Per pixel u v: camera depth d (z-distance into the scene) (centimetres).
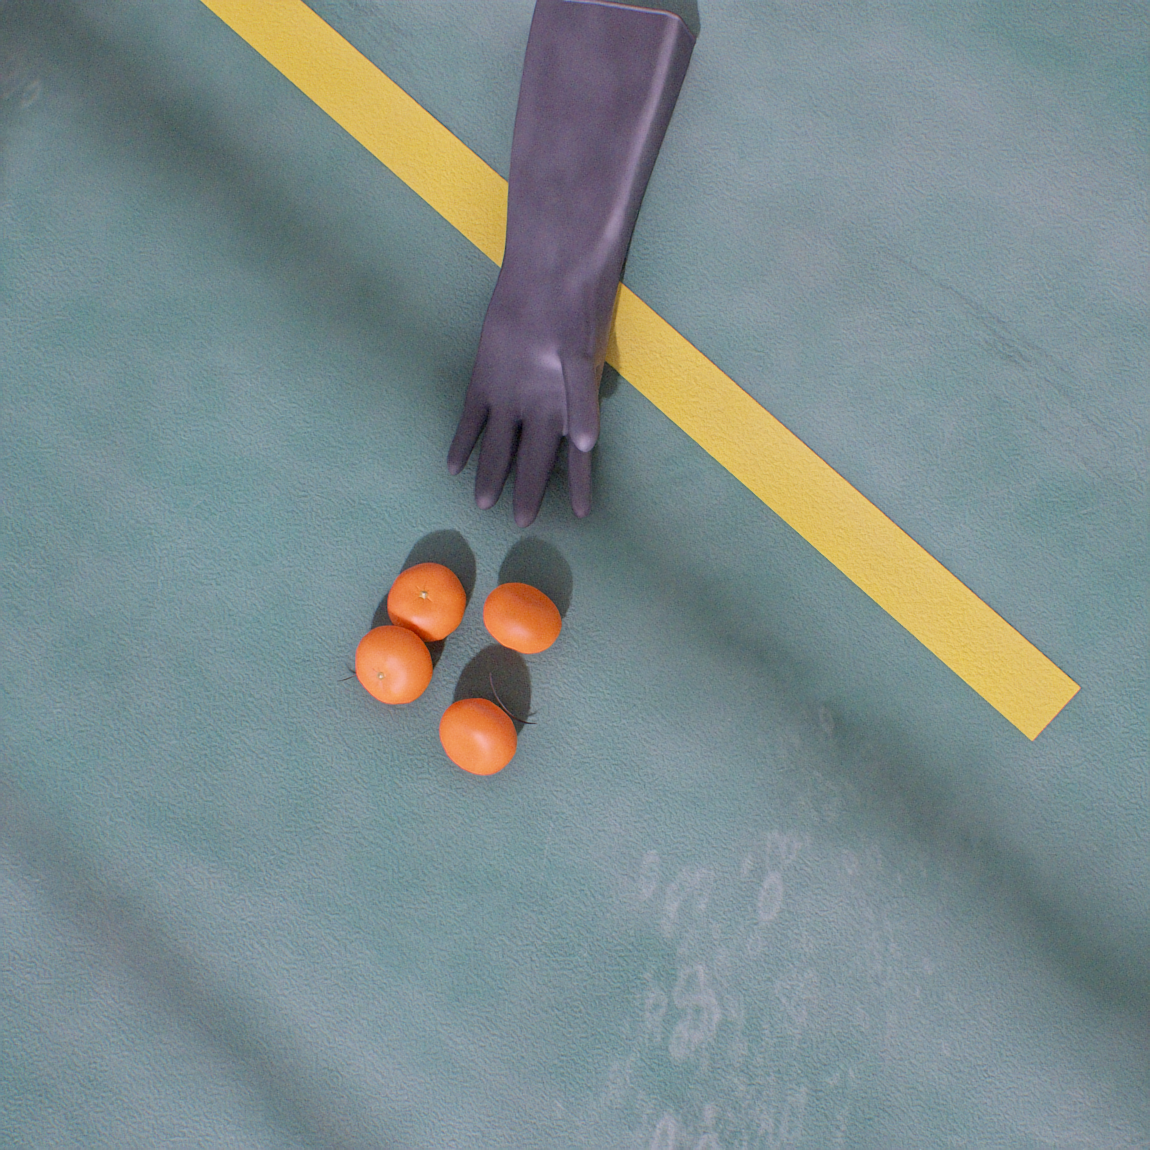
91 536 167.6
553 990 159.1
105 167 175.0
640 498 168.2
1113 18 178.0
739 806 162.4
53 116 176.1
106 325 171.7
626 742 163.6
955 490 168.3
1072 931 160.1
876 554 166.9
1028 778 162.8
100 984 159.3
